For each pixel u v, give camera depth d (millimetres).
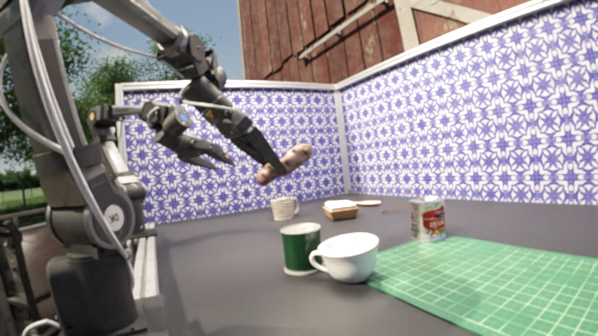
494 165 890
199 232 977
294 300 410
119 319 254
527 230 528
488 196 922
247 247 734
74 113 235
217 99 505
